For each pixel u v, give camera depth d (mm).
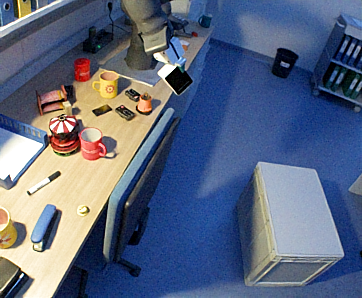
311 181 1645
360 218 2054
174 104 2298
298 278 1515
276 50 3552
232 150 2348
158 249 1631
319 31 3218
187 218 1819
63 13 1398
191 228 1771
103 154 1025
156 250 1624
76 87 1345
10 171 928
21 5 754
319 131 2791
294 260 1318
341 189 2250
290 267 1392
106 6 1733
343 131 2889
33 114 1162
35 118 1147
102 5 1702
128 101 1334
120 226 829
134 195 727
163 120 924
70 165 1011
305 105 3104
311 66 3537
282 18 3265
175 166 2116
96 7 1643
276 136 2591
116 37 1800
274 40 3475
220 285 1533
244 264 1637
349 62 2909
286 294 1542
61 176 969
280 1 3141
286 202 1497
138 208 885
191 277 1542
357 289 1609
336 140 2741
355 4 2867
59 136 1027
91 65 1508
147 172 788
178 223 1781
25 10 780
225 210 1913
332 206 2098
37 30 1217
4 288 606
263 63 3666
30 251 759
